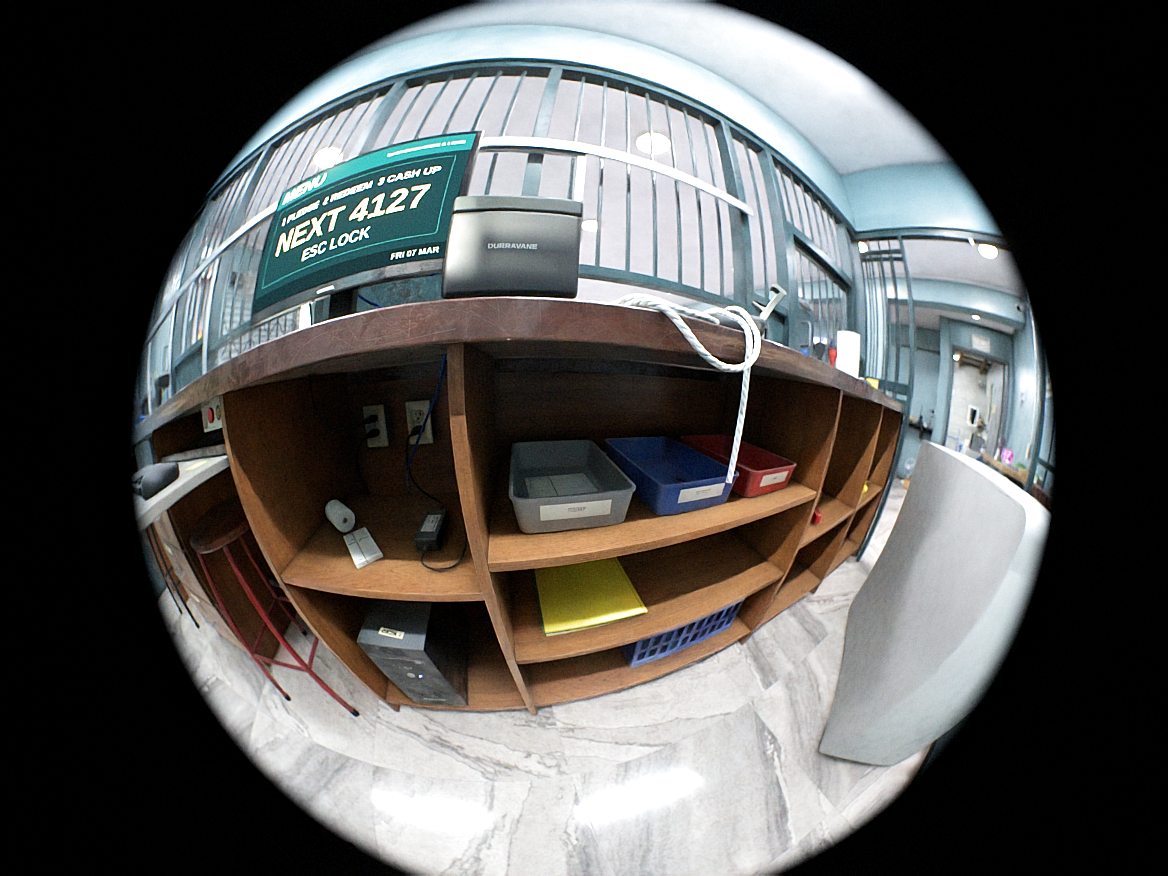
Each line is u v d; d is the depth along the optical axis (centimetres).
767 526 71.7
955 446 182.9
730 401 86.9
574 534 40.7
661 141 87.3
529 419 73.1
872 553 105.5
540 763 36.5
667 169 42.4
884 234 51.4
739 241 59.0
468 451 27.4
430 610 45.2
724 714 48.9
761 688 54.4
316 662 38.8
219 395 10.5
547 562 35.2
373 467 62.4
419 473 67.7
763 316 37.0
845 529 79.5
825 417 51.5
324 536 35.9
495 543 36.9
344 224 18.4
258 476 20.5
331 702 28.5
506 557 34.2
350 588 27.1
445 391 63.9
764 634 77.2
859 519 108.1
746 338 29.5
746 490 52.4
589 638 48.1
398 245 23.9
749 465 70.7
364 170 14.9
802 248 67.5
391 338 19.2
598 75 24.1
